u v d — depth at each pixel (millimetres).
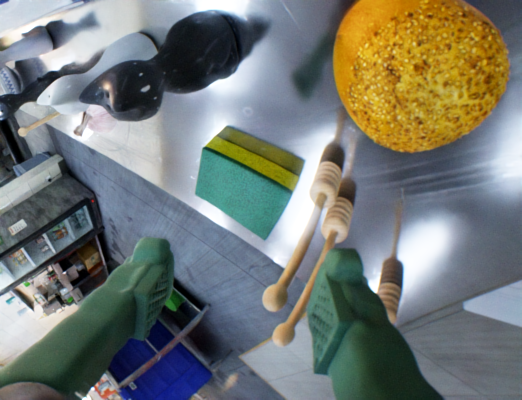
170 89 119
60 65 341
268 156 134
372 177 58
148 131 253
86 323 62
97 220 2900
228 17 110
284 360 850
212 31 107
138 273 84
